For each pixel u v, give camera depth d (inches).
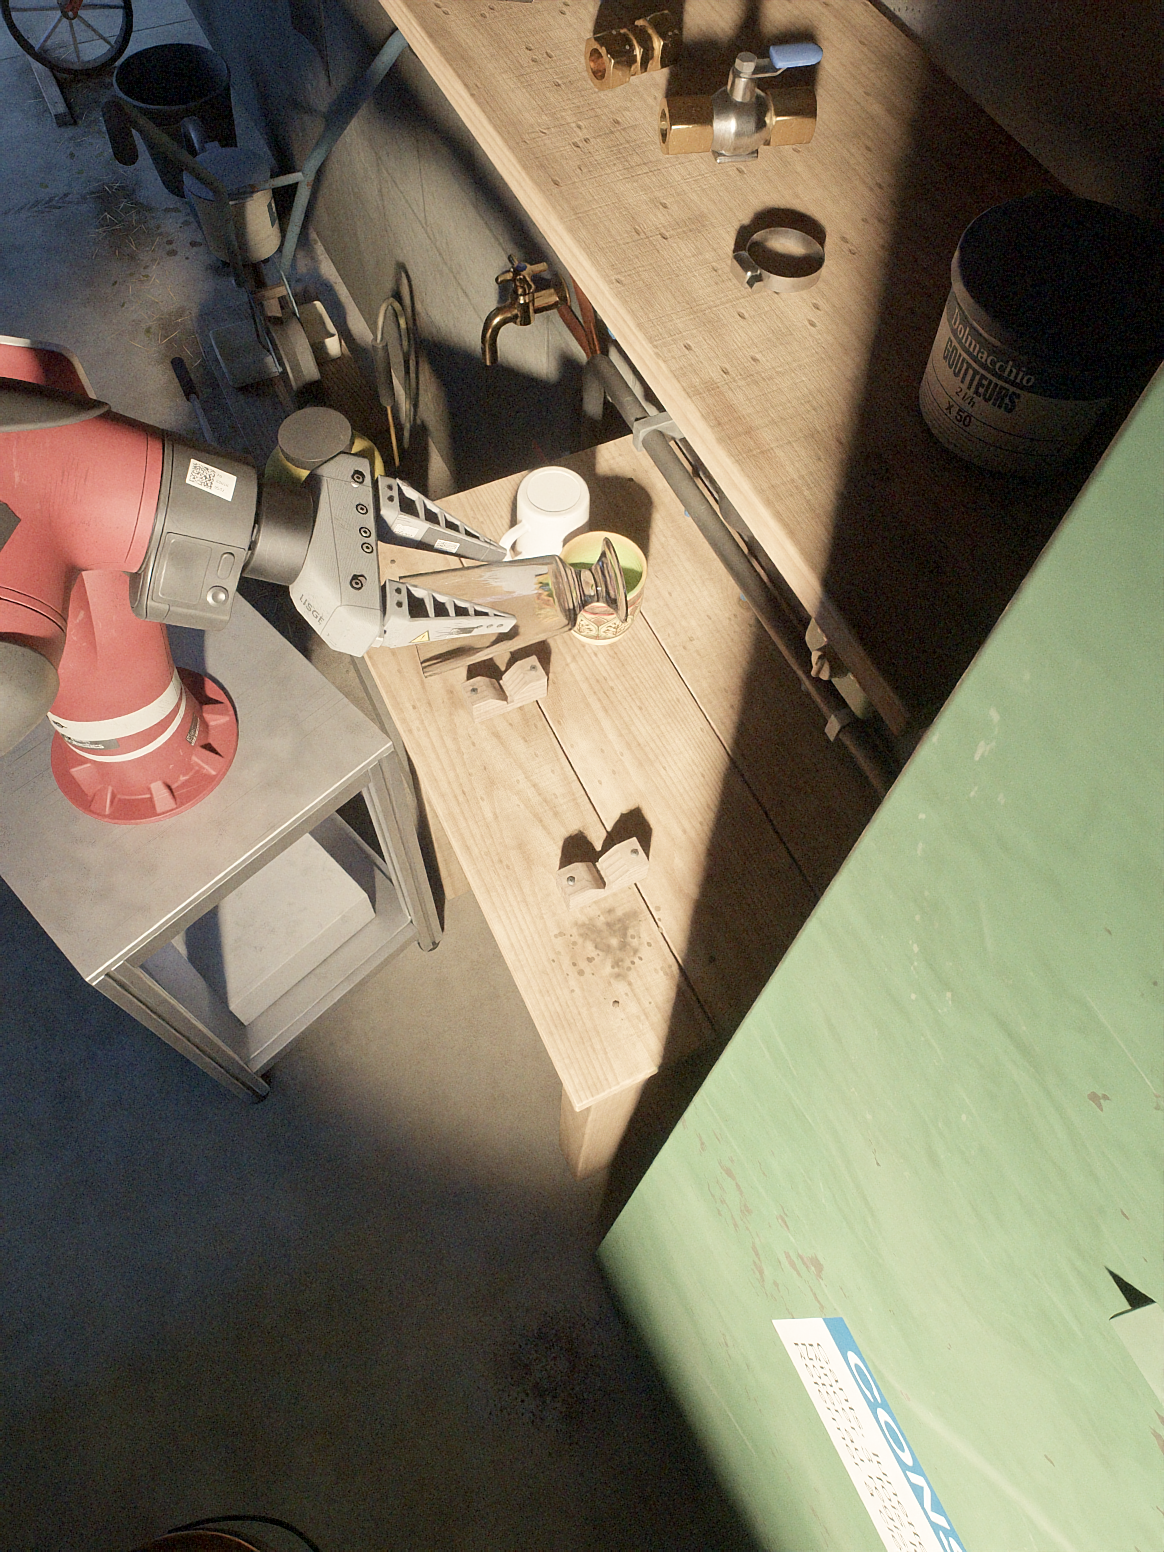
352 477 26.39
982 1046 8.62
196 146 87.32
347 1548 58.28
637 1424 61.44
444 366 82.12
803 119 23.22
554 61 25.50
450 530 27.94
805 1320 18.02
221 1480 59.50
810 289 22.05
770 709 42.38
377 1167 67.38
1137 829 5.98
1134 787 5.87
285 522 24.35
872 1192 12.45
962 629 18.18
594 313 52.25
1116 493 5.21
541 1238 65.81
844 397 20.64
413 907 65.42
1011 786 6.91
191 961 62.94
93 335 100.59
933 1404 13.41
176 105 109.58
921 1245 11.64
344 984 67.12
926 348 21.36
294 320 84.59
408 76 64.06
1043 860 6.90
